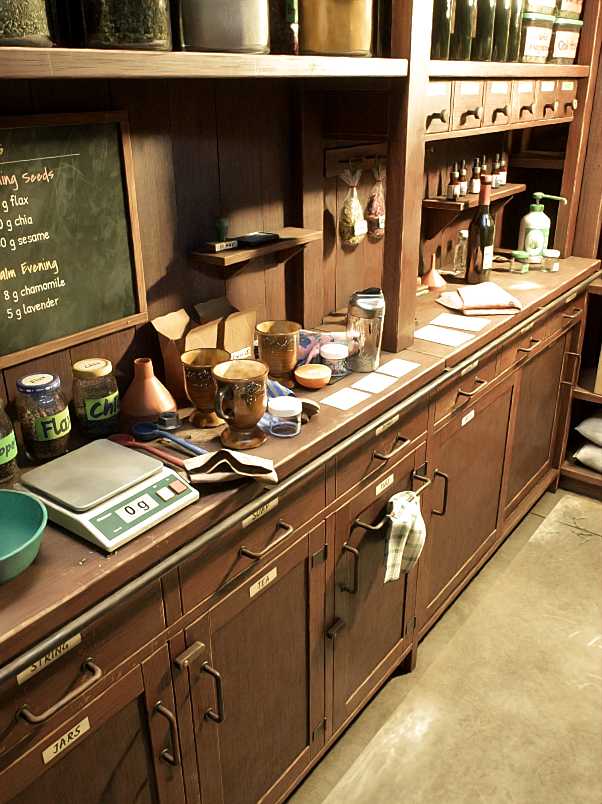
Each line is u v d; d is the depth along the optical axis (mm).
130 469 1024
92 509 950
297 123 1536
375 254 1960
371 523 1520
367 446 1411
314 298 1719
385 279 1534
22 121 1045
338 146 1705
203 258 1376
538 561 2364
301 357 1447
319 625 1429
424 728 1758
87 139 1146
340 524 1398
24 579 874
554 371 2458
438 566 1928
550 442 2628
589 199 2346
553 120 2094
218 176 1413
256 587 1209
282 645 1339
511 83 1805
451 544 1969
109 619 943
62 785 953
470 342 1648
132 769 1065
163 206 1317
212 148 1382
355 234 1713
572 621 2101
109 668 965
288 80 1510
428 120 1513
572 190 2302
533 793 1595
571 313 2337
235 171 1447
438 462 1740
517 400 2117
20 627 798
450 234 2301
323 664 1485
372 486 1472
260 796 1412
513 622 2099
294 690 1420
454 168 2050
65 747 933
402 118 1390
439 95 1525
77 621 817
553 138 2639
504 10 1665
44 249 1131
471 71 1556
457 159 2216
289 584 1306
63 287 1176
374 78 1398
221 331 1402
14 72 747
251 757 1346
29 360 1168
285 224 1617
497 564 2351
